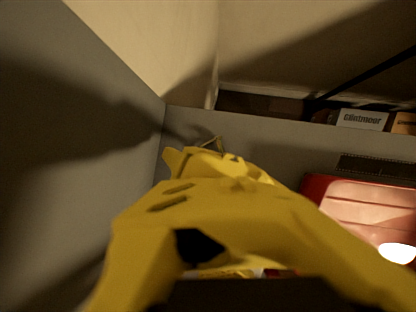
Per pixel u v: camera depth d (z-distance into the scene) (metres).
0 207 0.059
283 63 0.680
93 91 0.086
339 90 0.737
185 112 0.196
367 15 0.425
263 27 0.509
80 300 0.119
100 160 0.104
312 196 0.171
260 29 0.519
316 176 0.178
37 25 0.057
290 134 0.193
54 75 0.066
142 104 0.139
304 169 0.200
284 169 0.201
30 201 0.068
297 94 0.943
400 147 0.189
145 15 0.143
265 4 0.433
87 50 0.077
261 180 0.073
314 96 0.939
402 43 0.499
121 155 0.126
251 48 0.614
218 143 0.184
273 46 0.588
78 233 0.100
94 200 0.108
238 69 0.775
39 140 0.066
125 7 0.118
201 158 0.074
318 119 0.935
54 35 0.063
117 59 0.098
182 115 0.197
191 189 0.057
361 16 0.430
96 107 0.091
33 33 0.056
